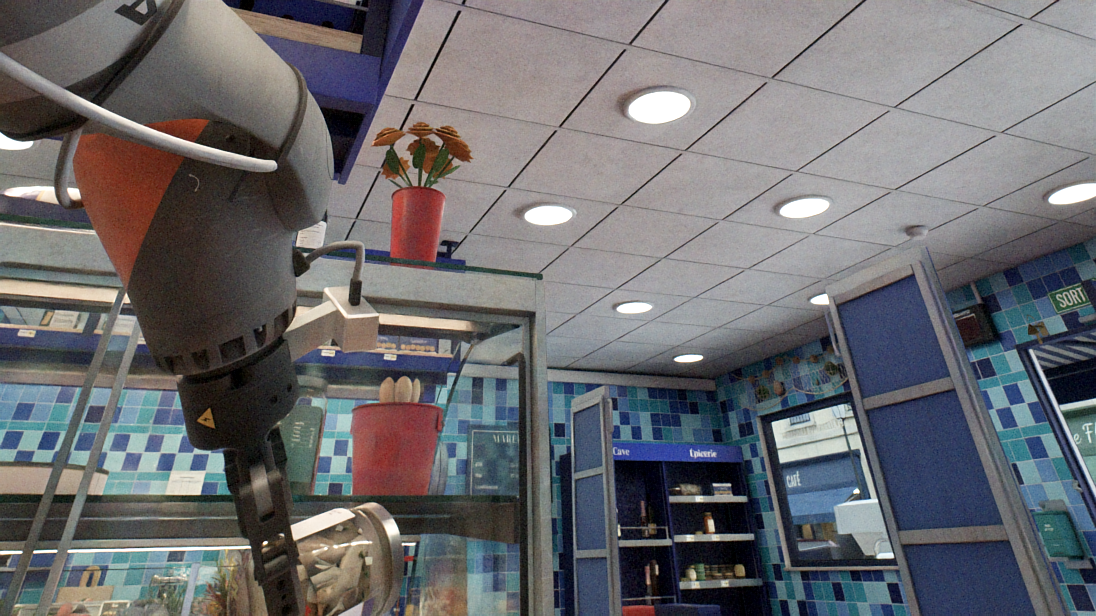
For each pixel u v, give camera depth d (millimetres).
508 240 3627
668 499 5403
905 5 2157
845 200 3335
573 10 2134
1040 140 2897
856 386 1952
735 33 2249
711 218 3469
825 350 5367
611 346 5485
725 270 4105
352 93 1160
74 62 312
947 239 3789
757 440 5817
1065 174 3168
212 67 379
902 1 2141
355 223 3404
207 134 439
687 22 2196
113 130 334
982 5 2163
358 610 476
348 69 1186
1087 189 3275
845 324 2055
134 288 435
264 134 414
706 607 2991
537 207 3272
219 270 437
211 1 395
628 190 3181
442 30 2196
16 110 316
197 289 432
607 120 2671
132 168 423
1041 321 3968
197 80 370
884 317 1935
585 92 2507
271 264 464
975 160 3029
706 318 4915
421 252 1080
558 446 5648
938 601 1602
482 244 3670
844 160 2996
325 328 499
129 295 443
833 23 2221
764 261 3995
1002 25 2252
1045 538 3609
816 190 3235
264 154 447
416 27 2180
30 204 850
